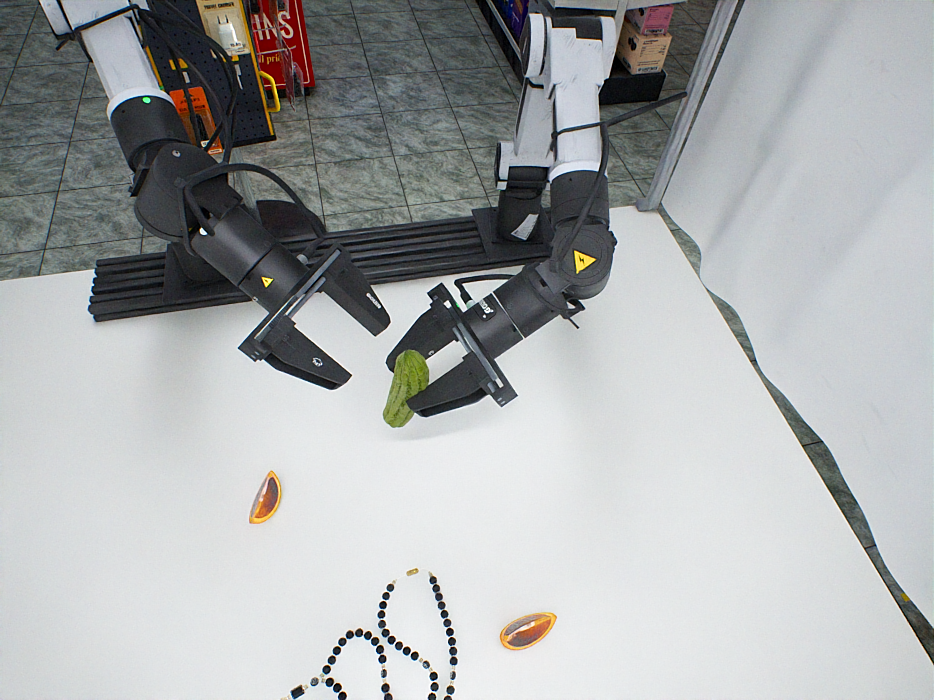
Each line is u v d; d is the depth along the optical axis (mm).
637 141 2751
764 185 843
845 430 811
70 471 754
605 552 738
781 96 816
